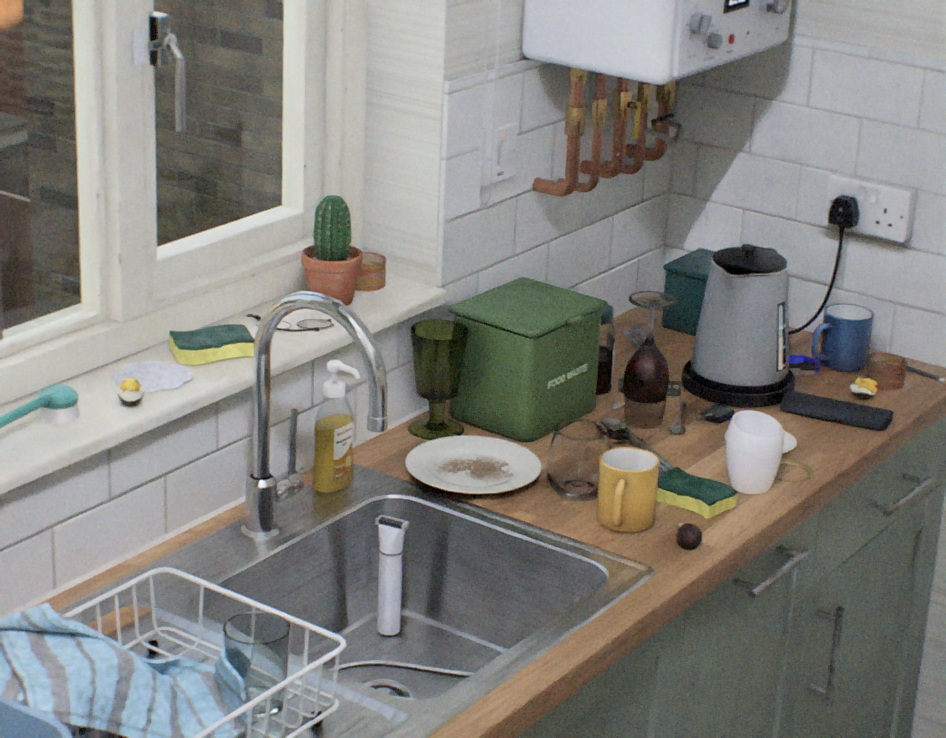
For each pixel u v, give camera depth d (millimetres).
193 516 2696
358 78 3005
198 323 2838
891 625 3397
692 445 3019
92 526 2533
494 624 2764
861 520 3131
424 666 2702
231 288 2880
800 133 3404
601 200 3396
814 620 3069
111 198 2650
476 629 2785
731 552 2696
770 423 2887
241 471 2758
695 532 2687
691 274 3417
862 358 3327
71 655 2162
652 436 3044
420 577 2823
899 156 3311
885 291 3394
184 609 2475
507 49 3063
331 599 2755
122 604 2480
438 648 2760
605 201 3408
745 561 2741
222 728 2197
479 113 3026
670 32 2932
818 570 3032
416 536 2812
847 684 3287
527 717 2325
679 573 2630
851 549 3126
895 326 3401
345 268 2913
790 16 3365
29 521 2436
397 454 2939
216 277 2860
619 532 2734
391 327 2972
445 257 3046
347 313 2477
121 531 2581
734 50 3089
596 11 2982
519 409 2981
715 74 3468
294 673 2354
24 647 2177
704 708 2820
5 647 2169
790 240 3472
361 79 3012
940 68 3228
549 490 2849
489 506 2791
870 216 3334
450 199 3019
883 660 3407
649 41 2943
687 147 3540
